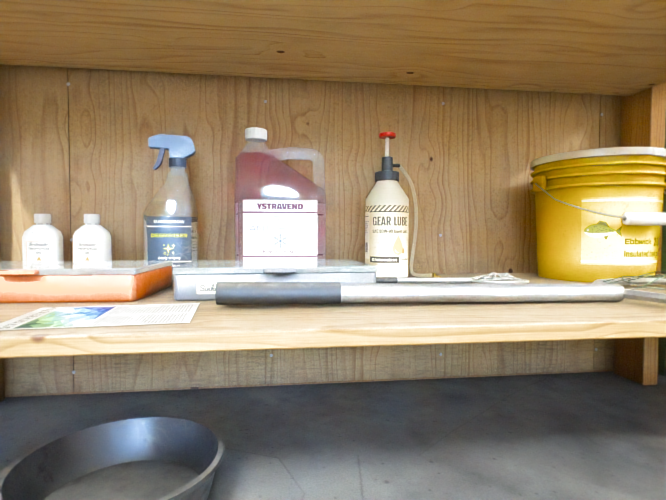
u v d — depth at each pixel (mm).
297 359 984
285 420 806
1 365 889
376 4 627
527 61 831
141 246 930
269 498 567
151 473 620
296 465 648
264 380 976
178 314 467
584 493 580
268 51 789
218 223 949
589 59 821
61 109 899
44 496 562
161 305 526
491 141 1026
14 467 532
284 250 816
